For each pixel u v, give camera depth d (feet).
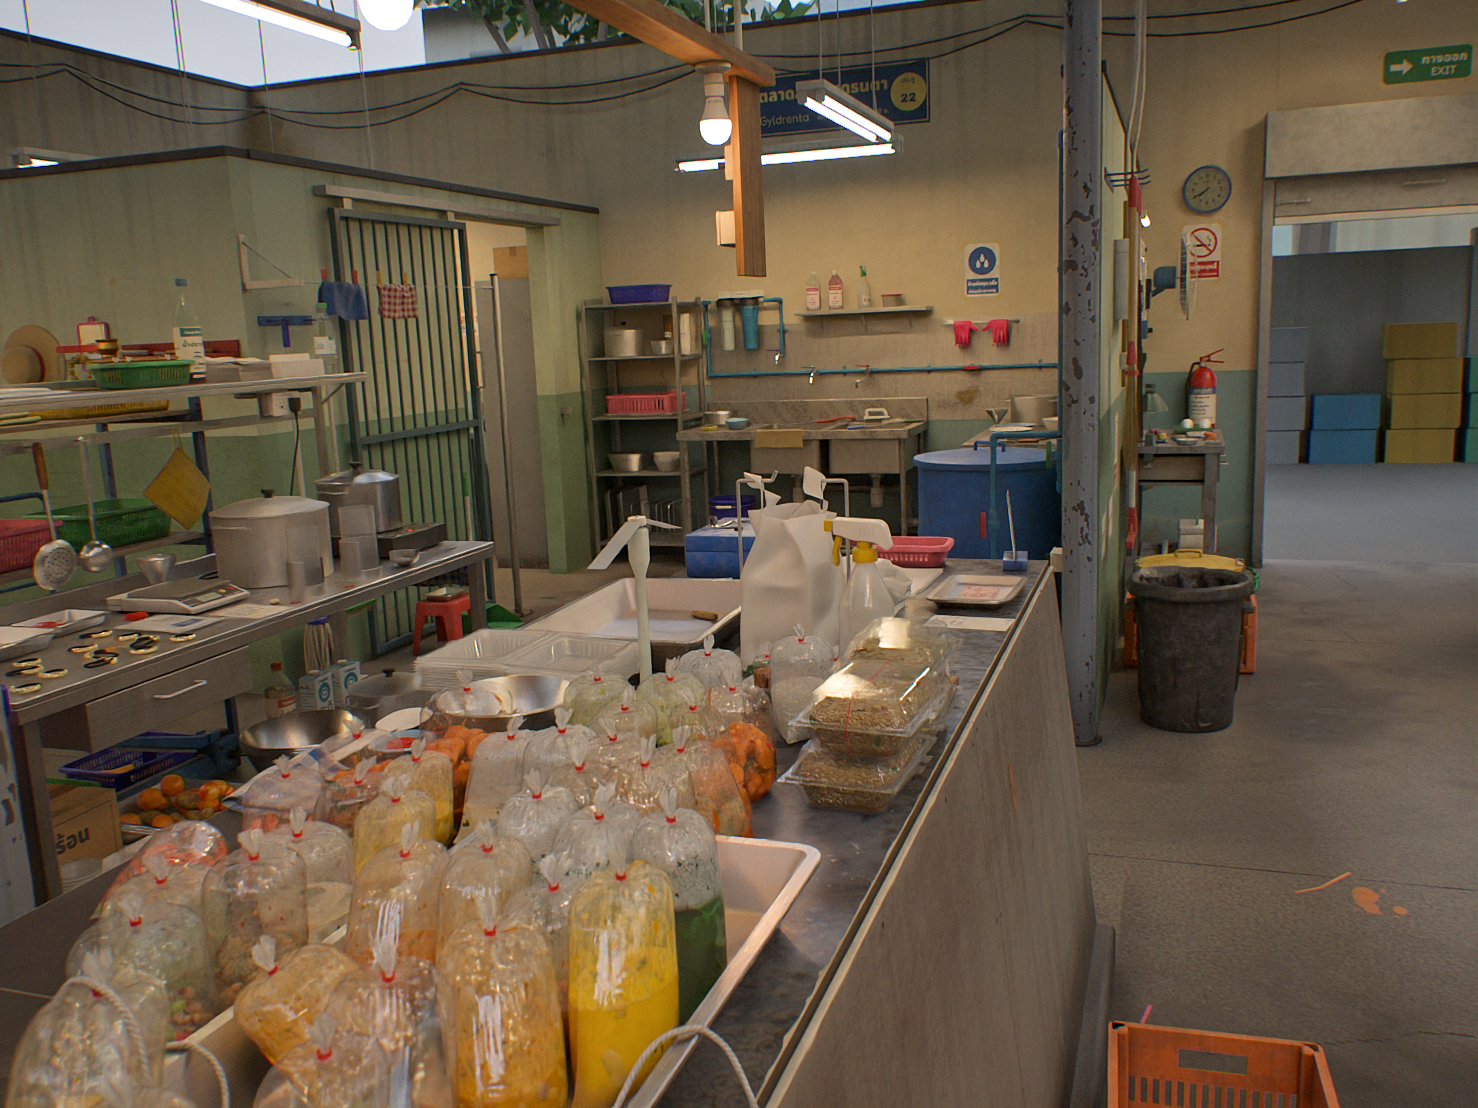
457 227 20.879
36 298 17.584
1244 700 15.365
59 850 9.412
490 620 21.396
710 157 21.442
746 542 8.609
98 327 17.241
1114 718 14.898
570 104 26.066
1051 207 23.327
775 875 3.703
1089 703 13.973
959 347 24.081
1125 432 13.792
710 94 8.011
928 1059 4.211
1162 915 10.012
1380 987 8.829
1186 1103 7.070
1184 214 22.604
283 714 12.705
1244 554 23.321
